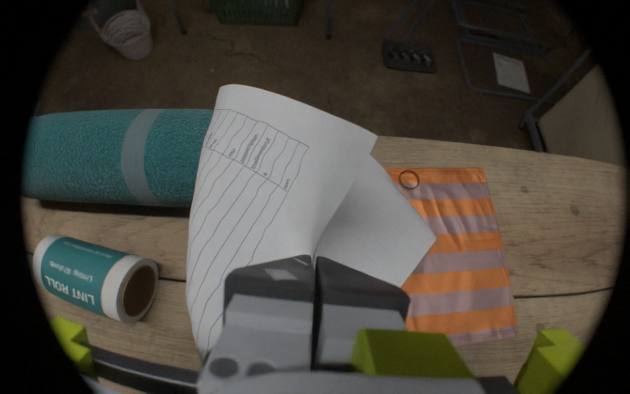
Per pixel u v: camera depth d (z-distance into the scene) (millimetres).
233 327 66
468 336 219
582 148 933
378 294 77
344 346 62
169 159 185
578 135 955
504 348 216
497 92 1397
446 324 223
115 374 60
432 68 1433
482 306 229
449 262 243
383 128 1285
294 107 158
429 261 243
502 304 230
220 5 1513
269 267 93
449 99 1376
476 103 1379
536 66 1540
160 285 224
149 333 209
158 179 188
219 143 159
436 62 1477
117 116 198
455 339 218
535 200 272
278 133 158
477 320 225
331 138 139
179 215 249
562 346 62
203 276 125
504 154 292
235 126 162
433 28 1596
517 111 1379
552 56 1602
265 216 150
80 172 184
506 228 259
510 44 1563
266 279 77
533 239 256
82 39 1480
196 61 1400
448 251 247
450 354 52
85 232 237
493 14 1719
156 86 1327
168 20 1533
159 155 184
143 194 198
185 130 191
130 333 208
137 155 183
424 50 1502
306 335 67
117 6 1311
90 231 238
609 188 285
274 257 143
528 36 1639
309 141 150
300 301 75
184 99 1300
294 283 77
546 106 1412
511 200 271
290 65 1410
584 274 243
